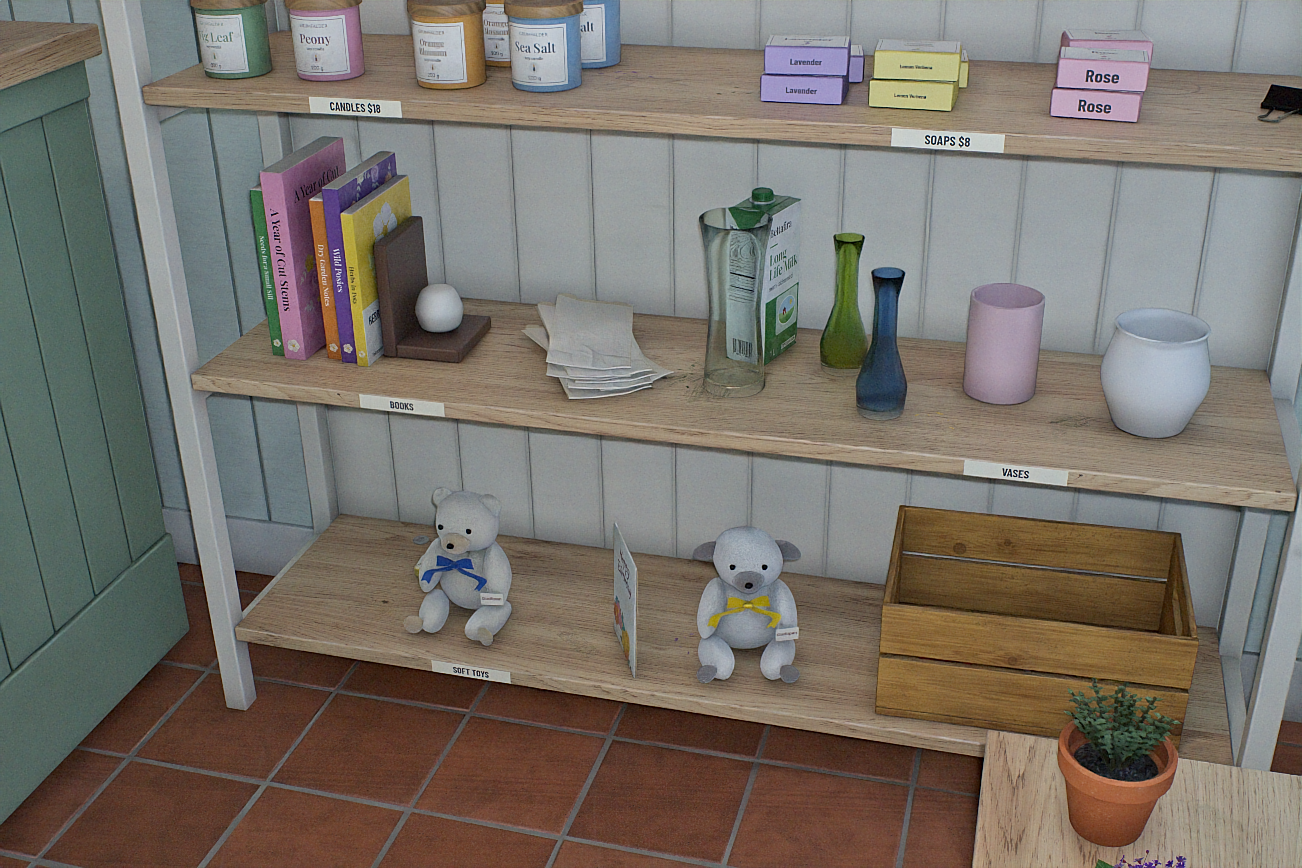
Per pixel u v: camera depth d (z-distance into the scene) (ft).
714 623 6.038
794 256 5.904
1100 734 3.622
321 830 5.981
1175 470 5.072
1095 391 5.660
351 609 6.614
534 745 6.456
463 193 6.430
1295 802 3.857
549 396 5.689
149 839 5.943
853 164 5.906
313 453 7.158
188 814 6.077
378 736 6.521
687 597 6.666
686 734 6.507
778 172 6.005
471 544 6.269
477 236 6.506
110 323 6.262
